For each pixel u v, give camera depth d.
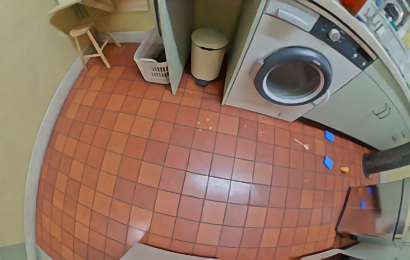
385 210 0.379
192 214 0.824
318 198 0.884
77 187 0.798
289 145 1.006
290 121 1.046
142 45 0.927
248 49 0.560
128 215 0.787
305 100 0.707
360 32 0.229
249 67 0.660
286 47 0.490
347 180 0.939
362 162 1.005
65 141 0.891
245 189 0.891
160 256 0.614
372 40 0.214
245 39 0.538
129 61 1.163
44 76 0.697
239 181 0.907
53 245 0.594
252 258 0.738
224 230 0.801
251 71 0.653
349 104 0.611
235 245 0.770
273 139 1.011
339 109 0.695
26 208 0.554
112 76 1.099
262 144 0.993
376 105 0.481
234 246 0.768
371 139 0.823
